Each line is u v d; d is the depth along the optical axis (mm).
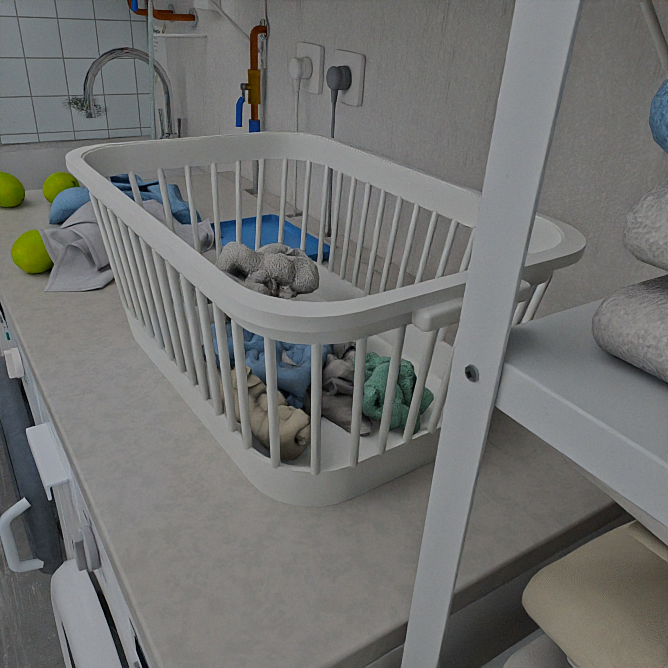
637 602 397
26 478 1096
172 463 633
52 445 844
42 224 1195
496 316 313
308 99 1243
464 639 566
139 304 760
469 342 334
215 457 644
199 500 590
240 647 464
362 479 595
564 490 631
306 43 1188
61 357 793
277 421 529
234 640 469
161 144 847
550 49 256
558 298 839
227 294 452
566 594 405
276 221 1266
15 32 1722
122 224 680
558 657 461
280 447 599
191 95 1730
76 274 999
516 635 630
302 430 605
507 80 277
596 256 777
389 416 558
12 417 1117
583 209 778
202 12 1558
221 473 624
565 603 401
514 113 278
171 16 1564
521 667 456
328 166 922
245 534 557
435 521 397
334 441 669
